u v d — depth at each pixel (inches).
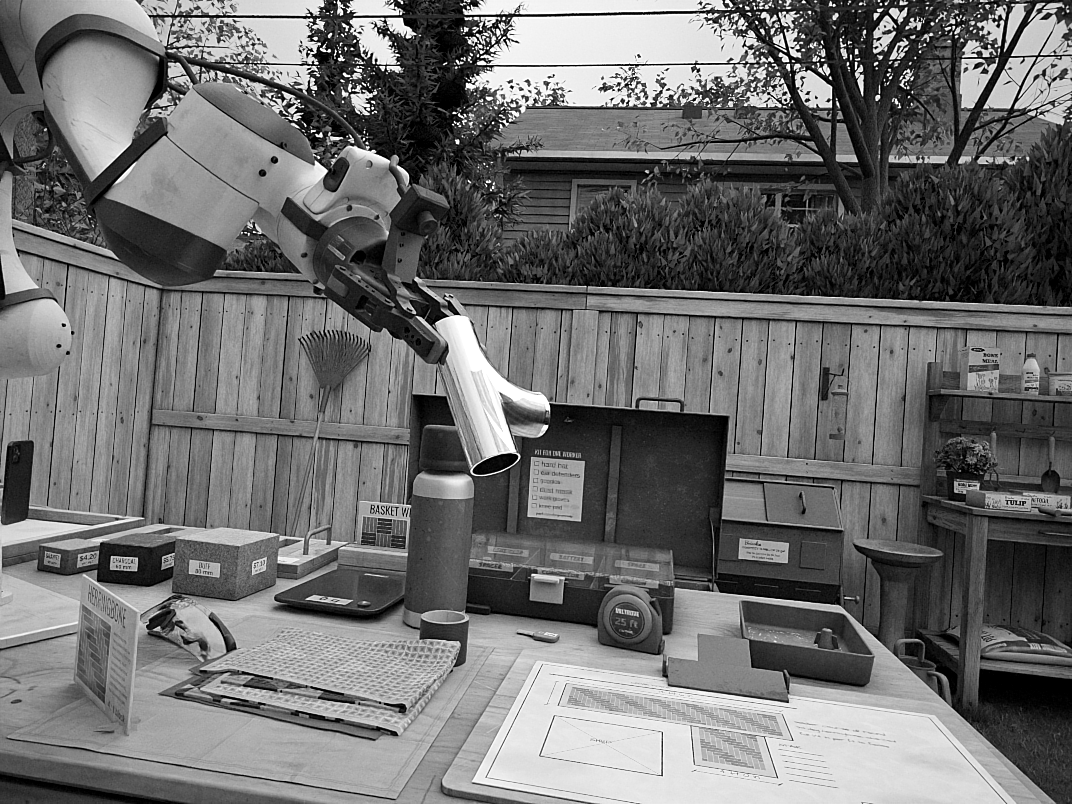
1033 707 120.92
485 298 153.87
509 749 23.42
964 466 125.55
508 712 26.44
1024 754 102.29
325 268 23.35
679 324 148.15
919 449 140.41
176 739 23.00
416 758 22.88
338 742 23.53
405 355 156.89
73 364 142.00
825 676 32.71
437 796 20.82
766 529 115.14
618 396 149.60
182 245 22.97
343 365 156.99
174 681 27.53
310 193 24.01
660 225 186.92
